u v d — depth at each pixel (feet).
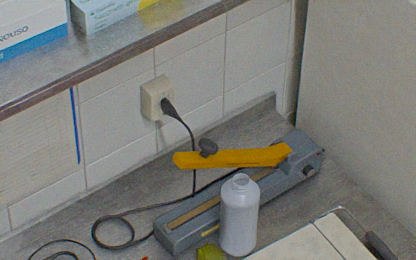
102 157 8.286
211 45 8.283
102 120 8.008
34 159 7.714
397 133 8.089
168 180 8.657
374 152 8.452
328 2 8.079
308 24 8.425
